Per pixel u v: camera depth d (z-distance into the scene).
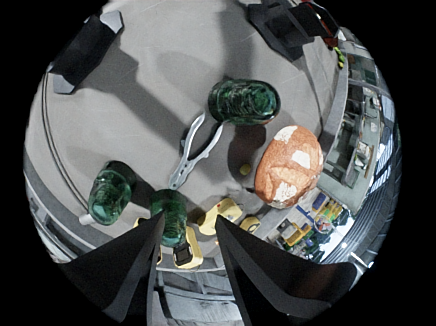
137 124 0.165
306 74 0.223
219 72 0.172
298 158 0.195
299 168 0.197
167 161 0.209
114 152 0.166
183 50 0.136
